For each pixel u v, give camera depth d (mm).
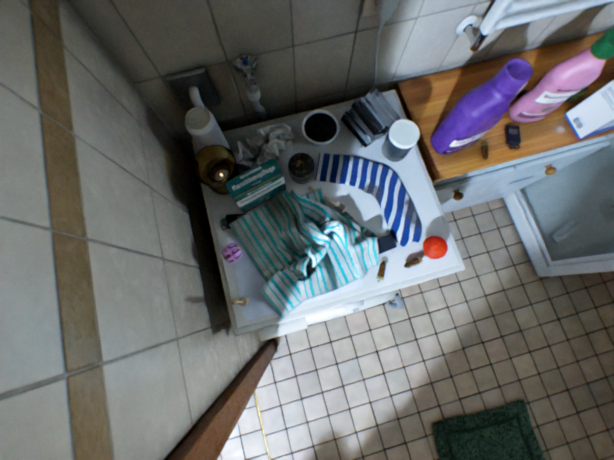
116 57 582
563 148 1028
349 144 804
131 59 595
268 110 869
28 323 265
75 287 331
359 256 701
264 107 851
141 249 496
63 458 263
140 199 541
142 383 403
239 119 872
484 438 1395
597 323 1523
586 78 702
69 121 399
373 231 752
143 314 449
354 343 1497
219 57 648
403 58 814
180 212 732
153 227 563
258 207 760
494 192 1365
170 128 826
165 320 511
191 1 521
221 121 860
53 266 308
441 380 1463
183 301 607
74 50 459
